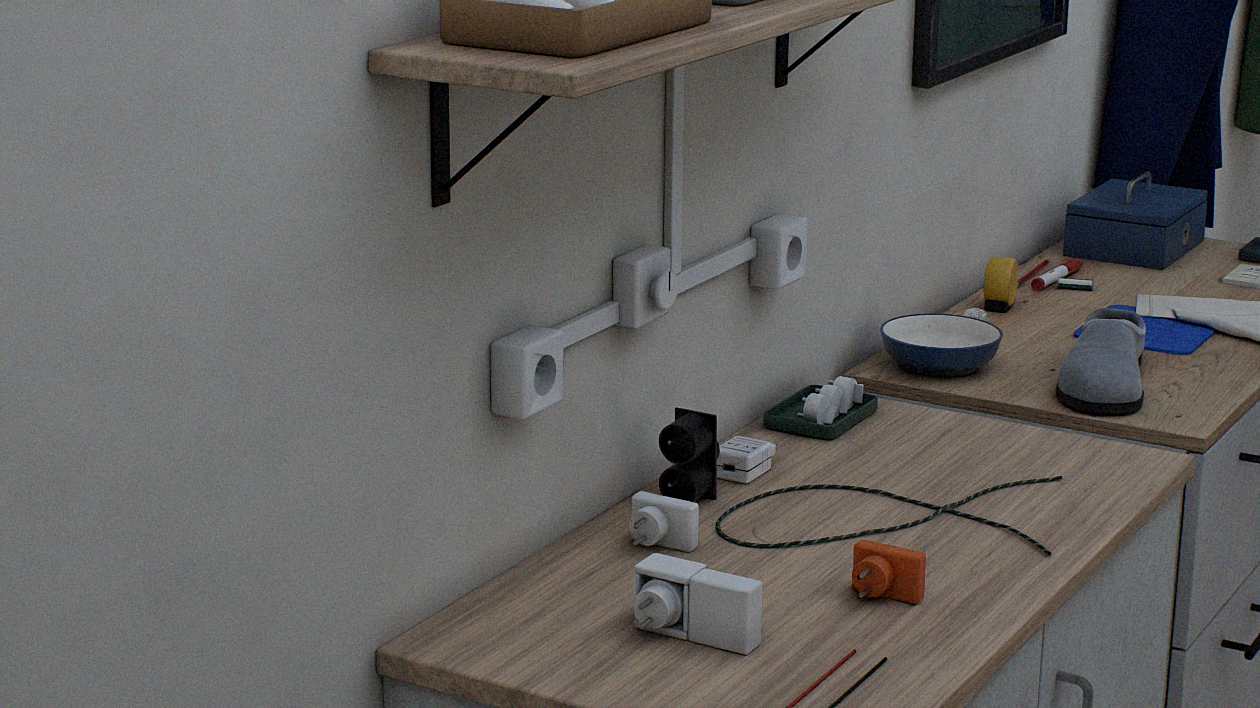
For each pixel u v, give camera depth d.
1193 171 3.582
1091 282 3.131
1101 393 2.615
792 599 2.114
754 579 2.158
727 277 2.487
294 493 1.863
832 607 2.097
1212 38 3.452
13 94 1.520
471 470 2.094
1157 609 2.502
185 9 1.655
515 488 2.167
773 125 2.526
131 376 1.667
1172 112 3.480
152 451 1.701
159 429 1.704
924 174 2.932
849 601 2.110
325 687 1.946
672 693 1.922
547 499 2.223
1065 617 2.210
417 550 2.036
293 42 1.769
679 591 2.017
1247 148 4.306
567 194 2.164
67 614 1.648
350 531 1.941
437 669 1.970
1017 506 2.348
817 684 1.937
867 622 2.065
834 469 2.448
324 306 1.858
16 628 1.604
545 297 2.159
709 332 2.470
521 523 2.187
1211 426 2.595
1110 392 2.614
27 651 1.618
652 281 2.276
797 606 2.098
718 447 2.358
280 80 1.763
